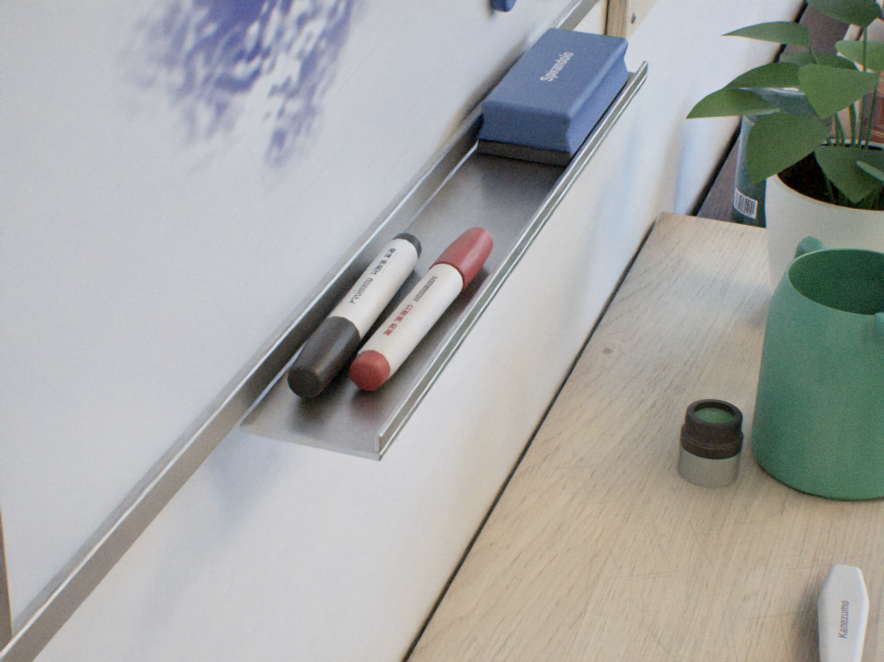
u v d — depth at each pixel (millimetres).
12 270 531
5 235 523
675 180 1689
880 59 1433
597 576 1139
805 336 1182
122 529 624
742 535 1183
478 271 818
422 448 1030
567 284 1320
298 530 852
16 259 532
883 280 1259
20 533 565
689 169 1755
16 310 537
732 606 1116
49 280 553
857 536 1186
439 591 1126
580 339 1402
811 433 1204
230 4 640
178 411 664
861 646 1057
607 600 1117
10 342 537
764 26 1427
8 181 519
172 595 721
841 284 1270
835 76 1282
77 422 588
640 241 1572
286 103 709
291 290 752
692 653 1075
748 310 1459
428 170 890
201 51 627
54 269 555
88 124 559
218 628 776
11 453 550
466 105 946
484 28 952
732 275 1513
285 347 743
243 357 715
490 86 984
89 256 575
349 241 810
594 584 1131
